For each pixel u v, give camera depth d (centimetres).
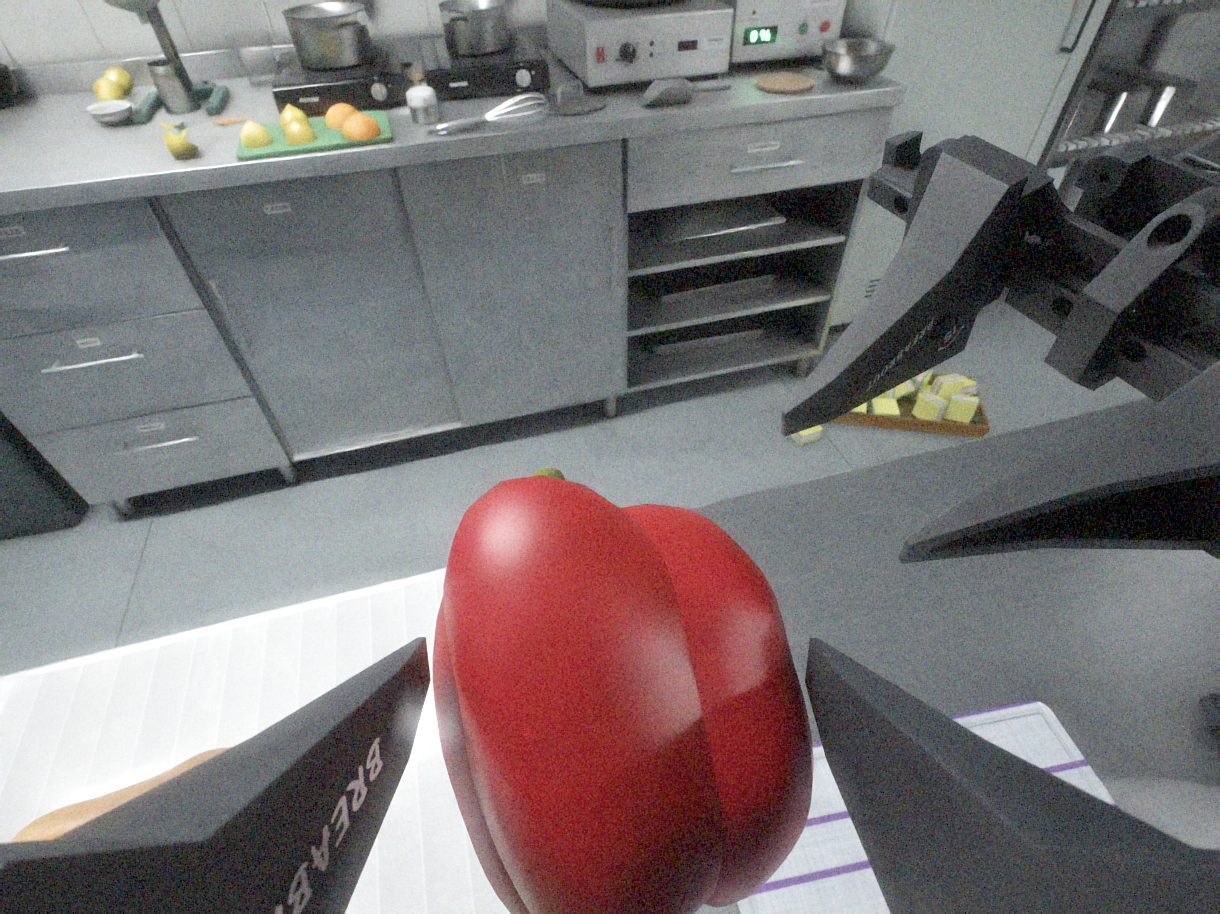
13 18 147.3
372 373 165.9
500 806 10.2
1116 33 230.3
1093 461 12.8
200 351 146.6
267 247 137.0
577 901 9.7
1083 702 44.0
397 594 51.0
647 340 209.8
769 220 187.9
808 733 11.6
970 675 45.6
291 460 177.7
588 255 158.0
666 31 141.9
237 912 7.1
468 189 138.7
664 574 11.3
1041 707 43.5
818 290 195.8
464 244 147.0
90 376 143.3
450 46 151.3
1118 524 15.0
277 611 50.4
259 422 164.1
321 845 8.6
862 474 59.9
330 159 124.7
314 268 142.9
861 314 16.3
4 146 130.3
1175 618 48.5
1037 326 235.9
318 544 169.3
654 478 184.2
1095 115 203.8
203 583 161.0
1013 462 60.6
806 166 158.1
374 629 48.8
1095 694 44.4
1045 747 41.6
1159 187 14.7
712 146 147.6
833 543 54.2
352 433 177.4
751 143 149.8
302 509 178.2
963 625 48.4
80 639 150.3
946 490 58.2
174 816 6.9
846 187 175.6
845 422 199.0
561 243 153.7
